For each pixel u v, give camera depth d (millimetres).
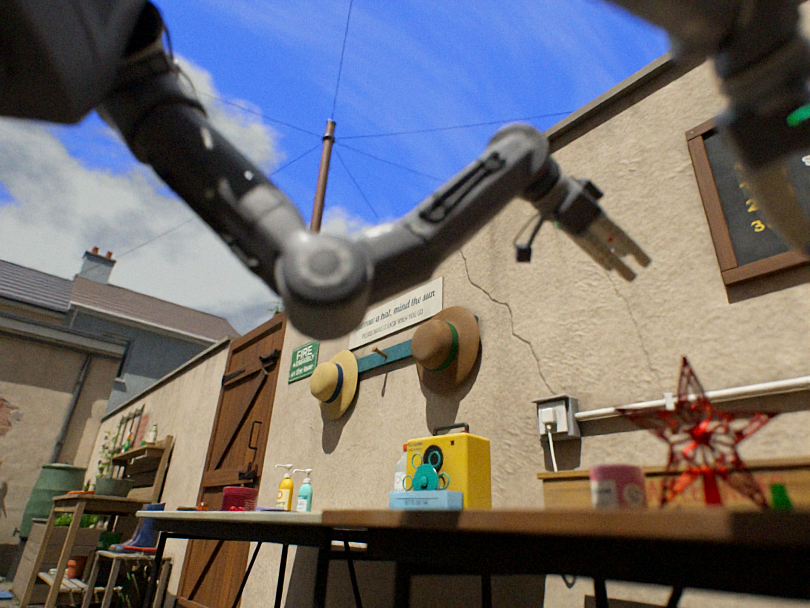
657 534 396
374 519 667
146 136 610
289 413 2631
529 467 1388
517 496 1389
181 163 588
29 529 5744
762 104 381
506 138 676
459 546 603
